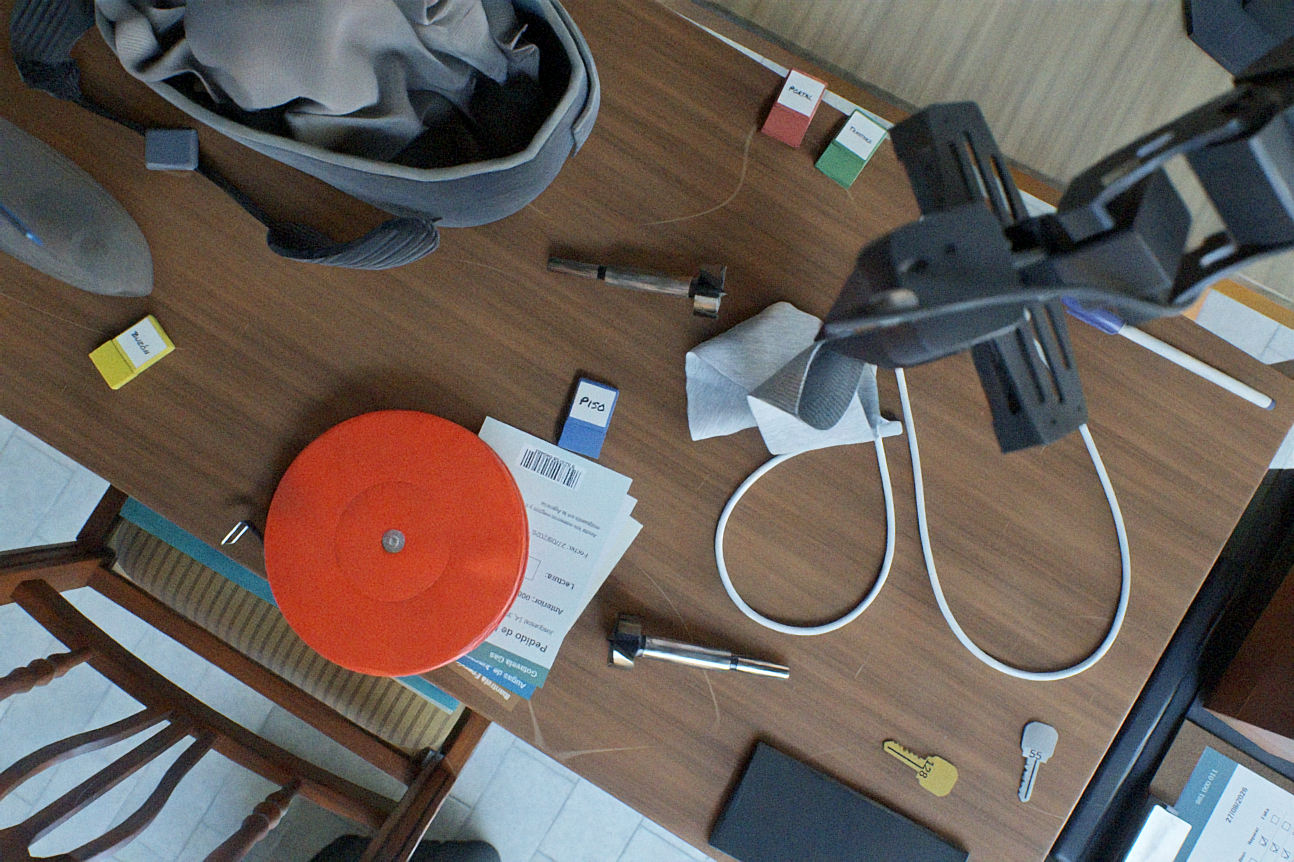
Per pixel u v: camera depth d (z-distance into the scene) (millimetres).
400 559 671
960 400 709
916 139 455
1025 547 703
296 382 708
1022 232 409
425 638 665
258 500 702
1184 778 818
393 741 1004
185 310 710
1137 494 706
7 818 1419
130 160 717
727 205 717
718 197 717
